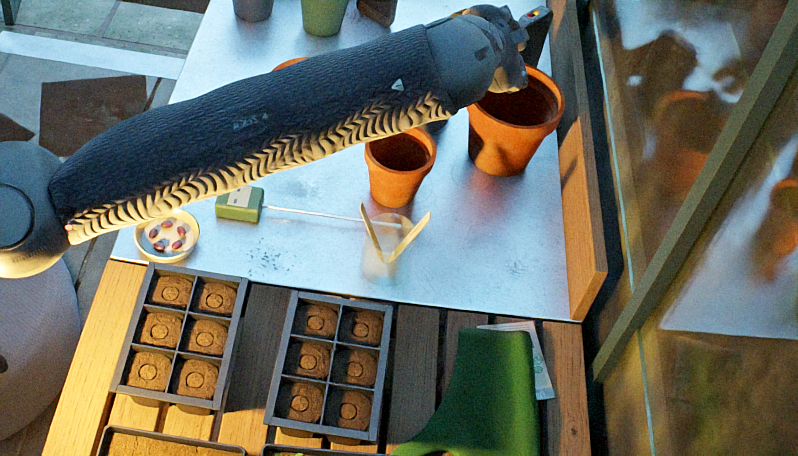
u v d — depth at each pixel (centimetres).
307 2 133.5
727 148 74.3
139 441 79.9
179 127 70.0
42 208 64.7
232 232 106.8
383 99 75.7
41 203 64.7
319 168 117.9
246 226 107.9
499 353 100.7
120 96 226.7
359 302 96.5
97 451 77.1
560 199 122.5
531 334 104.0
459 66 78.7
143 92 229.6
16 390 146.3
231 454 81.2
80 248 188.3
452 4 152.5
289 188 114.1
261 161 72.8
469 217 116.7
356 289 104.3
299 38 137.5
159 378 84.8
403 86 76.3
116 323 93.4
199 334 90.3
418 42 78.3
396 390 95.0
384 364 91.1
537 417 94.7
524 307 107.2
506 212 118.6
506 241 114.8
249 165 72.5
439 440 90.7
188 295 93.2
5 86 220.0
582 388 99.8
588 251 103.9
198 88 124.6
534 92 124.5
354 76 75.2
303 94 73.7
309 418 85.3
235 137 71.1
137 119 70.7
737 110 73.4
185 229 104.9
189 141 69.9
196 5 262.2
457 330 102.8
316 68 75.5
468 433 92.2
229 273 102.1
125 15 252.2
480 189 120.9
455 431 91.9
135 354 86.3
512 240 115.1
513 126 113.6
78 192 66.2
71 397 85.3
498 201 119.9
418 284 106.8
